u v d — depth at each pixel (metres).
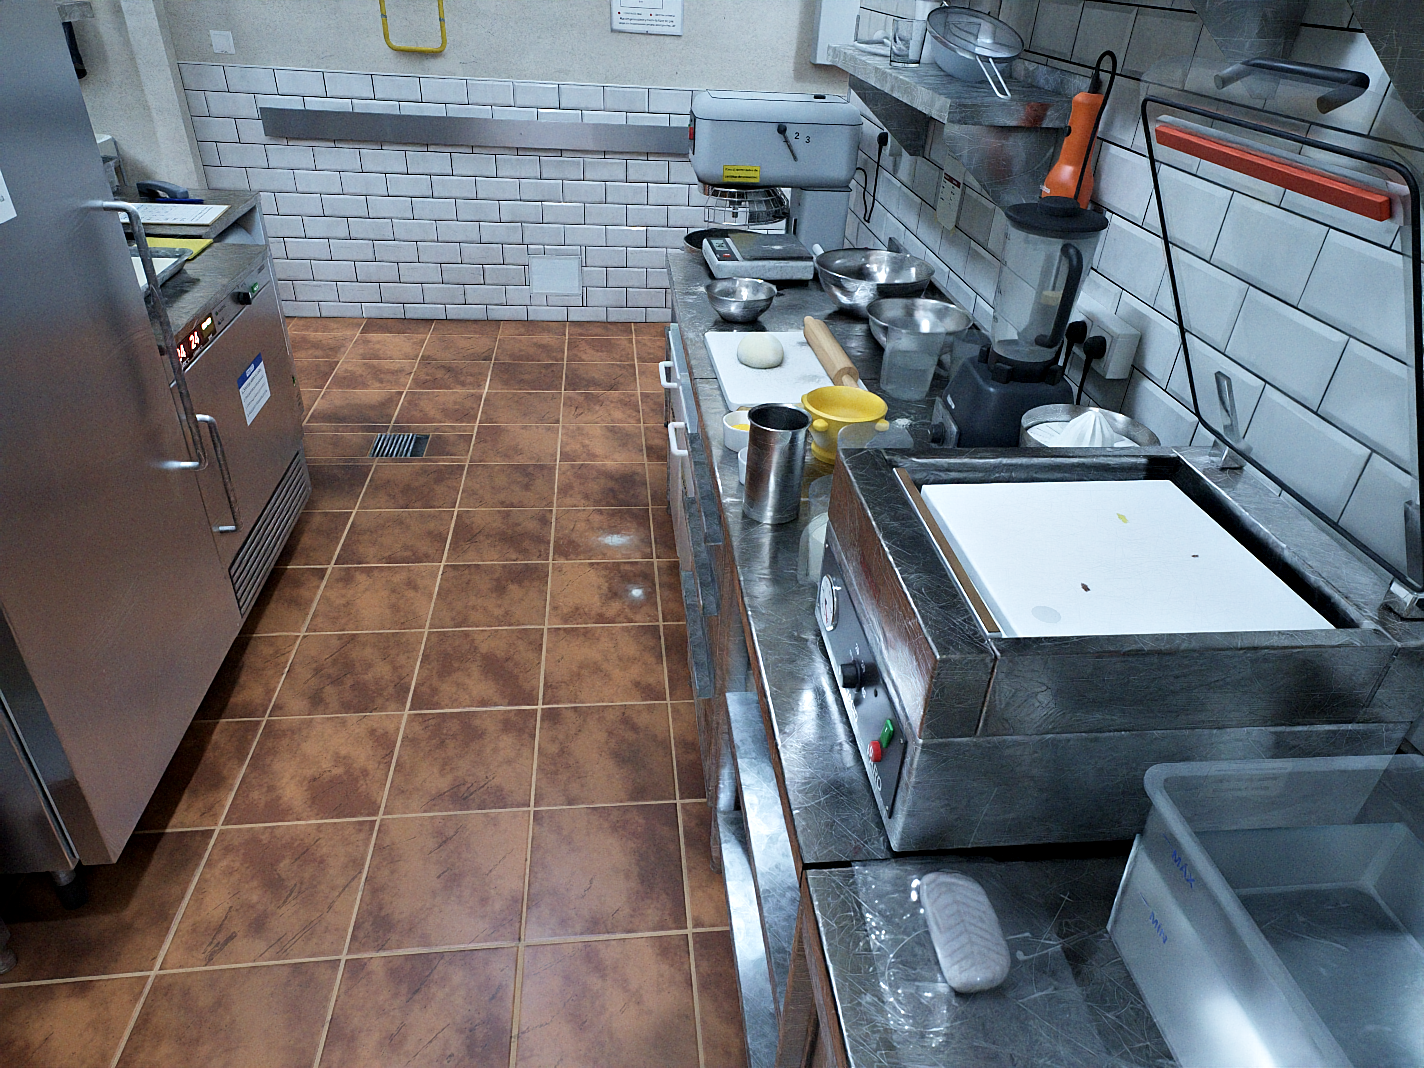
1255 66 0.821
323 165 4.291
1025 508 1.075
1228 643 0.845
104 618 1.724
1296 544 0.999
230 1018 1.684
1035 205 1.458
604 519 3.181
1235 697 0.871
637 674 2.514
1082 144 1.615
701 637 1.992
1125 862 0.965
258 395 2.549
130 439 1.826
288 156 4.256
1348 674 0.871
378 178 4.344
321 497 3.206
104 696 1.722
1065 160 1.638
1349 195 0.700
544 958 1.806
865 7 3.137
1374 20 0.928
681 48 4.201
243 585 2.445
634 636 2.651
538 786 2.166
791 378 1.959
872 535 0.990
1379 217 0.680
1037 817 0.934
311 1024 1.680
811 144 2.958
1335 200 0.718
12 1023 1.665
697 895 1.941
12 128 1.492
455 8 4.028
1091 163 1.710
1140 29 1.557
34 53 1.556
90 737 1.676
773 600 1.318
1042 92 1.813
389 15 4.016
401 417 3.762
